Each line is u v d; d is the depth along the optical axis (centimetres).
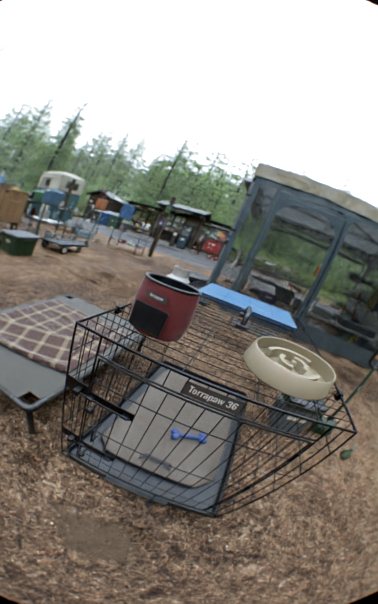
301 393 38.2
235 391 132.8
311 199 243.9
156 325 42.4
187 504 52.6
